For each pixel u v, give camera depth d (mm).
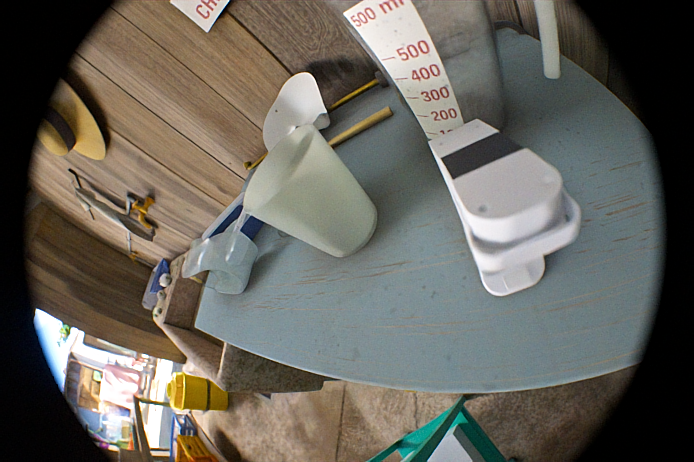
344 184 225
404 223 156
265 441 1005
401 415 722
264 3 210
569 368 55
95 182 630
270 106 382
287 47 279
